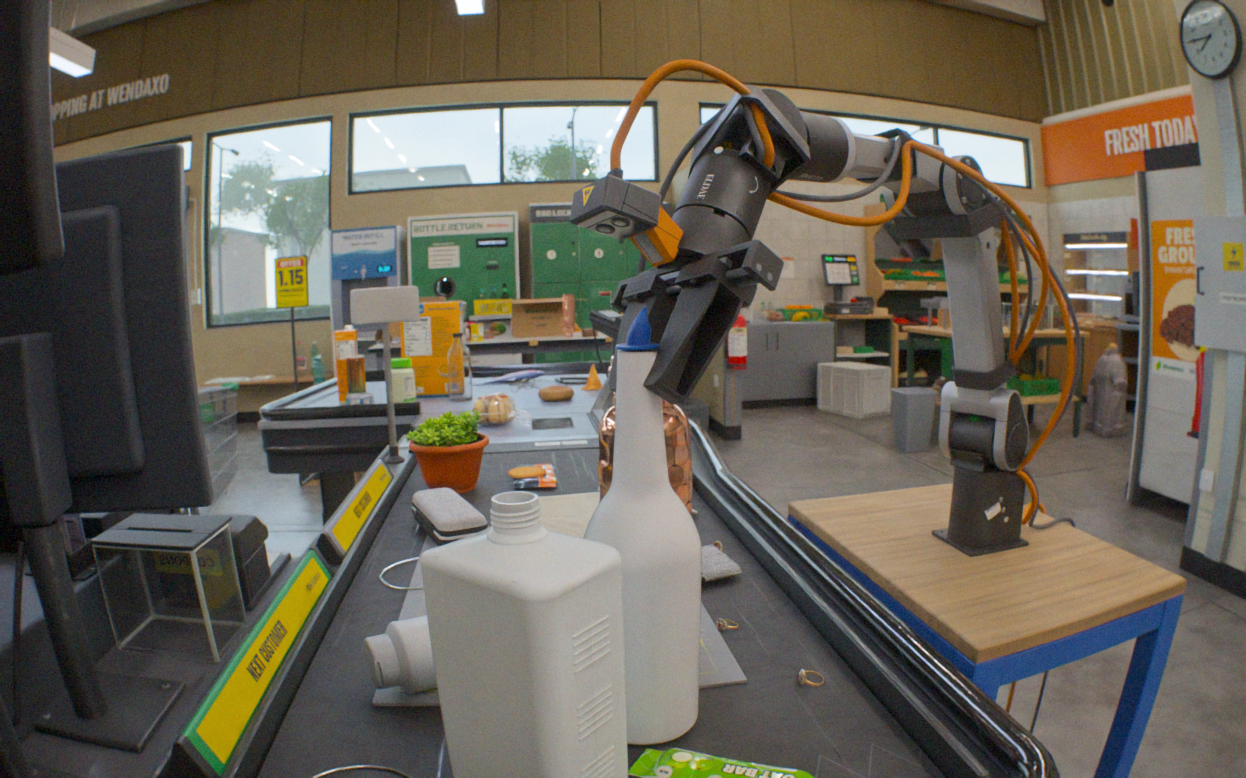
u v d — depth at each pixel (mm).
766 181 513
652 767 436
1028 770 363
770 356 6801
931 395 4893
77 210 419
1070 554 703
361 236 6218
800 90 7065
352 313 1241
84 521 581
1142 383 3241
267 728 454
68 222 412
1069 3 6473
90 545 569
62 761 363
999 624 570
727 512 965
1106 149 6375
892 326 6933
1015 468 732
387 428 1928
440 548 379
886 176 573
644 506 463
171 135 6217
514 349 4418
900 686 489
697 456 1366
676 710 479
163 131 6194
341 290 6268
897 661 561
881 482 4239
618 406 468
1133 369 6100
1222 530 2157
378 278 6637
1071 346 645
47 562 401
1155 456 3183
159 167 447
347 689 546
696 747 476
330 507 2308
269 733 456
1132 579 610
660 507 465
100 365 450
